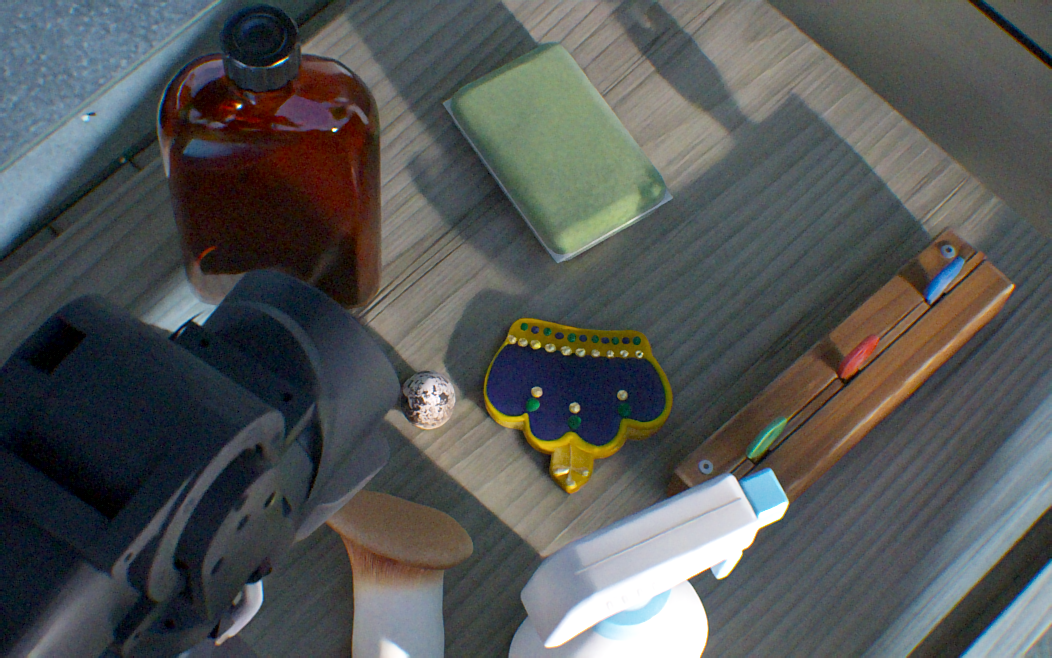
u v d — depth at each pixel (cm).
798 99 111.3
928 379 104.9
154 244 105.9
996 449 103.5
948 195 109.3
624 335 104.2
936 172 109.8
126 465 55.1
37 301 104.3
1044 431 104.0
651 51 112.1
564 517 100.9
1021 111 136.2
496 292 105.7
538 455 102.2
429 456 101.9
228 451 55.6
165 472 54.7
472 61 111.3
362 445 73.9
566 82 108.0
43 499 54.0
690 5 113.4
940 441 103.5
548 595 77.6
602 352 103.7
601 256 106.8
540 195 105.2
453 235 106.9
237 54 85.9
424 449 102.0
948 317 102.6
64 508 54.0
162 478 54.6
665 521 77.3
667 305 105.9
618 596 77.0
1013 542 101.5
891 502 102.1
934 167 110.0
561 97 107.6
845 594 100.0
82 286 104.8
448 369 103.9
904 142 110.5
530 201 105.2
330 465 65.3
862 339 101.8
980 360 105.5
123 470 55.1
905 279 103.3
